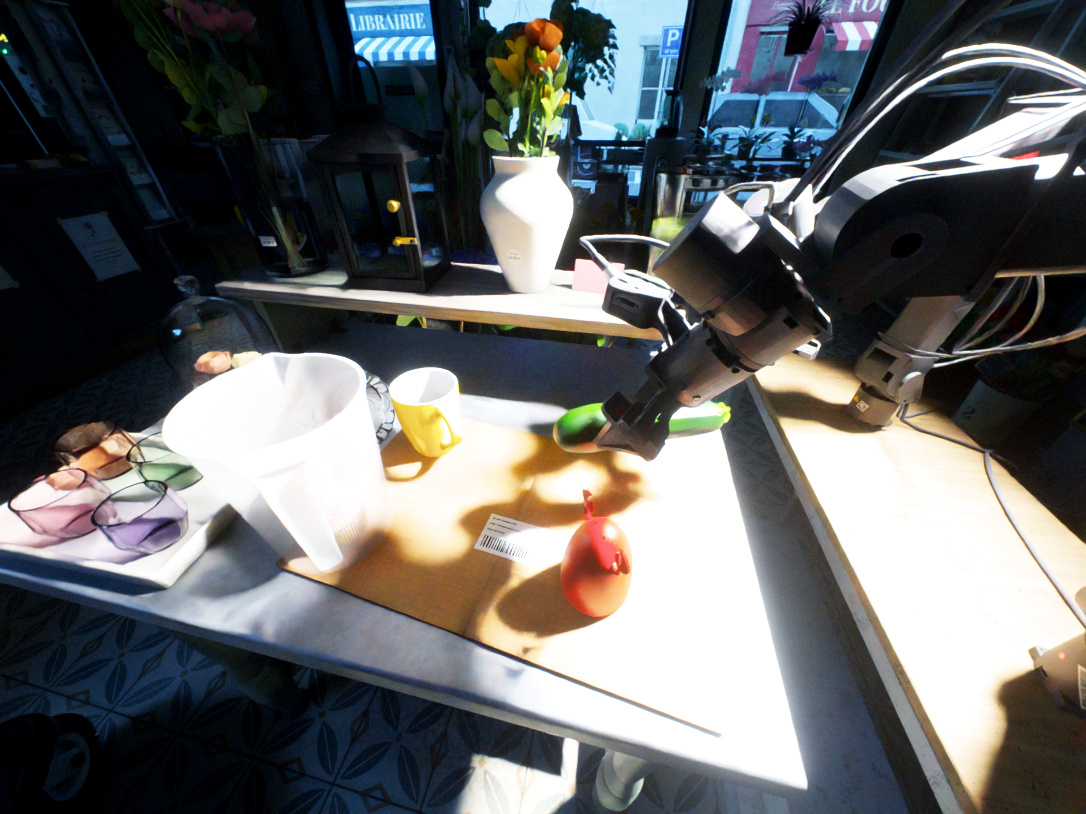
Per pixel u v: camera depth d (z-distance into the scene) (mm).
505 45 974
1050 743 327
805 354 396
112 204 2070
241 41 532
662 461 554
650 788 814
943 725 337
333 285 668
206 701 932
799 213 388
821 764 659
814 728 697
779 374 790
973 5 2327
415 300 616
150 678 970
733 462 1575
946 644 388
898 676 378
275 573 418
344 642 364
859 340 2425
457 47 2994
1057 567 455
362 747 865
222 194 3399
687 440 589
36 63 1964
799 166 2737
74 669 985
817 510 536
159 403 1886
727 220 234
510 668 347
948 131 2584
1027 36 2129
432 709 921
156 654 1013
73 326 1978
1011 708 347
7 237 1733
